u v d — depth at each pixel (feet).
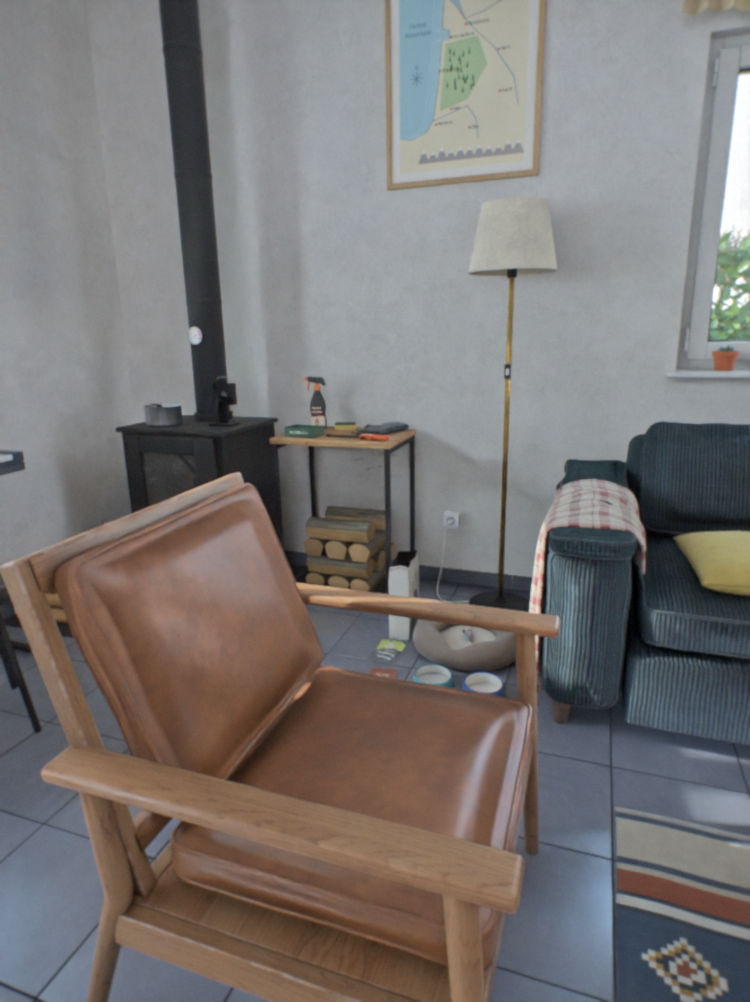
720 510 6.924
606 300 8.136
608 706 5.940
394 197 8.711
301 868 2.983
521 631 4.237
